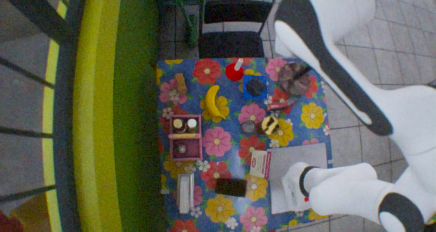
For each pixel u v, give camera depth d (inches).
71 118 18.49
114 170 23.92
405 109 10.24
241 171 38.12
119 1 26.69
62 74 17.89
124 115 29.77
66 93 17.75
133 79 35.62
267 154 33.85
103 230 18.06
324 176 29.86
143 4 42.57
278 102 40.90
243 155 38.57
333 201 23.13
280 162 38.84
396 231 12.22
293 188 36.21
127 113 31.35
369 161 74.74
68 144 17.55
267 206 37.86
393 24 87.88
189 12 72.48
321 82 42.92
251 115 39.78
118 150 26.05
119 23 27.33
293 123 40.75
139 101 39.62
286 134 40.25
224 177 37.55
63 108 17.51
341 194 22.70
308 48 11.77
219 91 39.56
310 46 11.62
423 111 9.84
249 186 37.94
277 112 40.59
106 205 20.01
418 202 11.71
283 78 40.66
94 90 19.81
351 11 11.24
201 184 36.82
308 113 41.50
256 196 37.84
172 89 38.40
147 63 48.45
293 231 66.94
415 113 10.02
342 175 25.52
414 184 12.66
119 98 27.81
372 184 20.25
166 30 70.37
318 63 12.18
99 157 20.03
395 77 82.73
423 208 11.42
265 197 38.05
